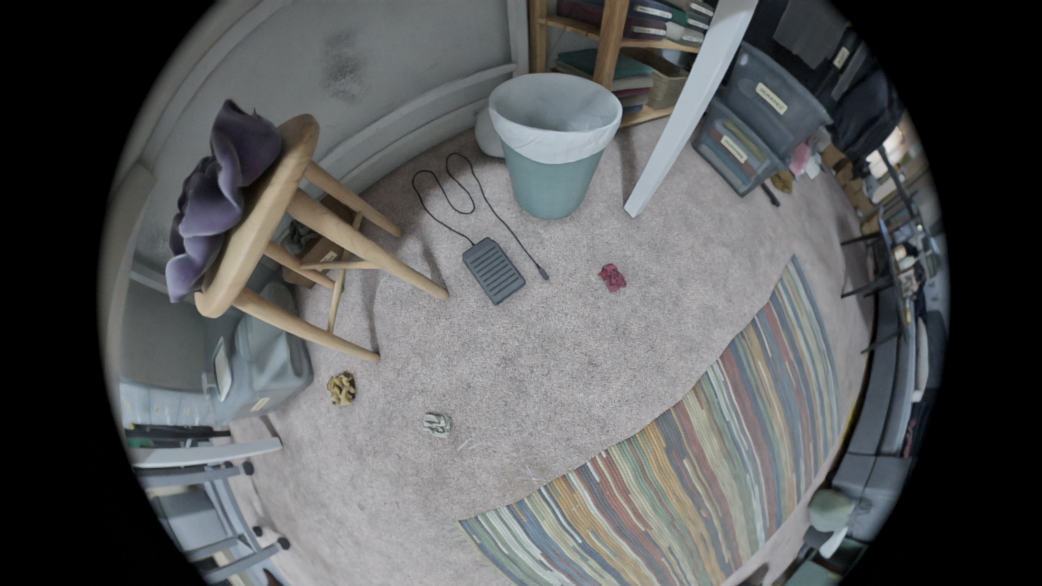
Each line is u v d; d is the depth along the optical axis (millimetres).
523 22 384
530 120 492
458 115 662
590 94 394
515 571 365
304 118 165
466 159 687
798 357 466
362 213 442
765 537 266
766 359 482
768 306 524
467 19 358
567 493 437
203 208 70
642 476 435
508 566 372
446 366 529
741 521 332
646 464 444
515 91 402
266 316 218
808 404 411
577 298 560
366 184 675
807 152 485
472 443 481
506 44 490
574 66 526
